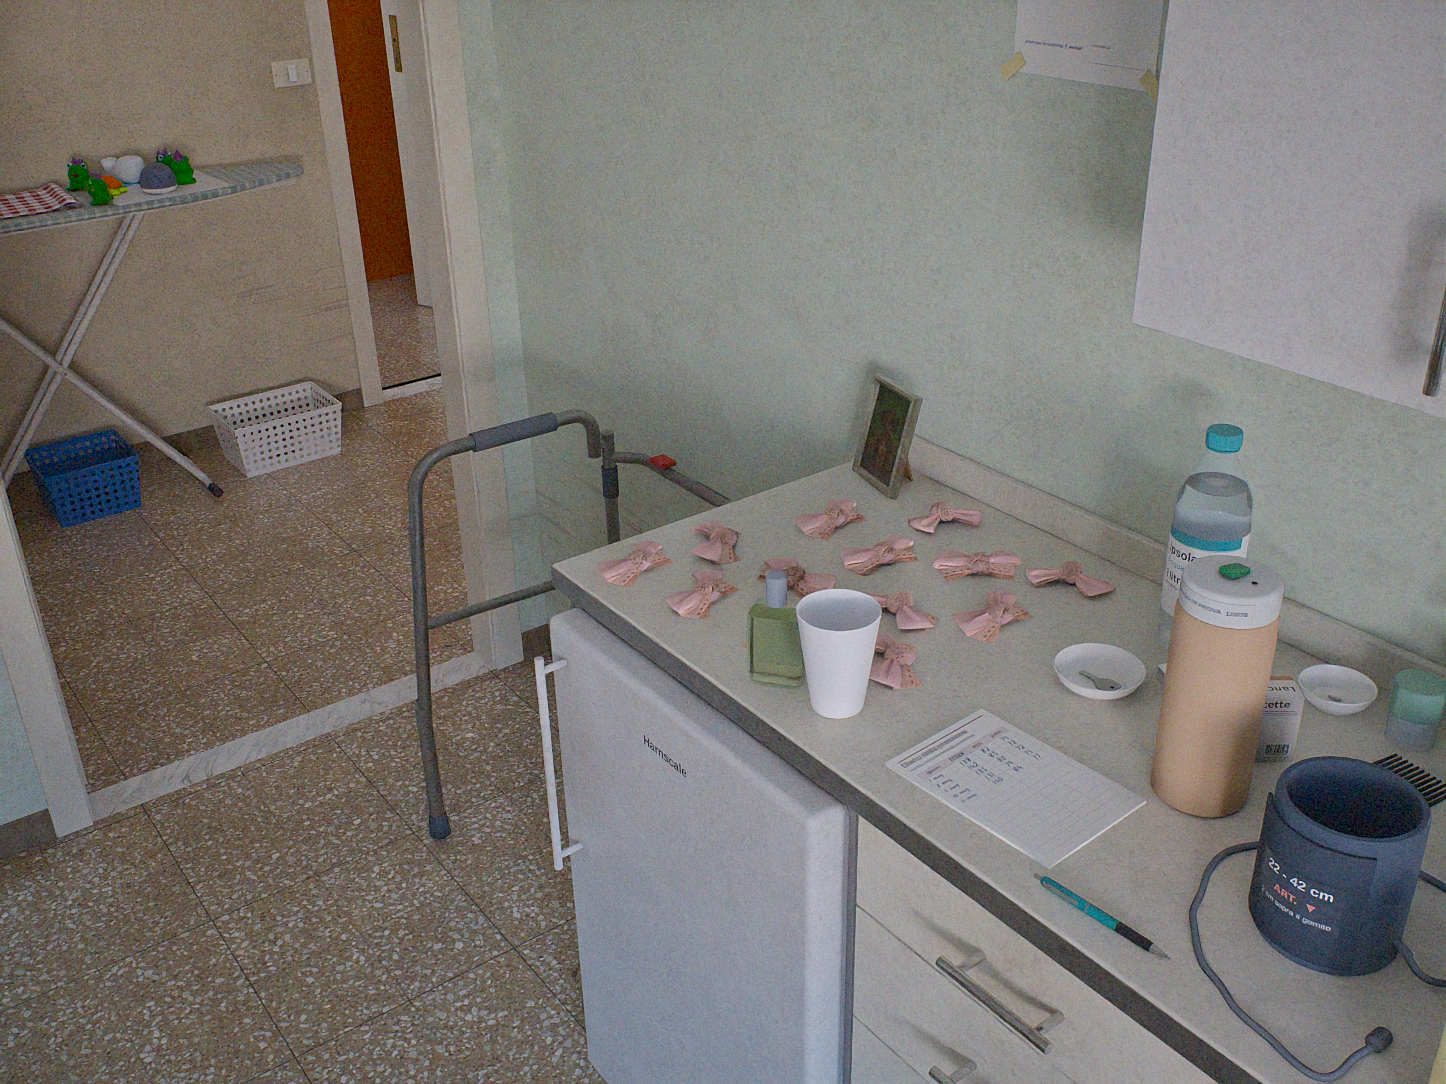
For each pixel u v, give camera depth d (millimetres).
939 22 1802
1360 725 1482
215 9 4059
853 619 1528
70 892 2634
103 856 2724
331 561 3791
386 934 2516
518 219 2873
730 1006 1723
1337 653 1575
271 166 4126
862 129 1975
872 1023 1541
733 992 1705
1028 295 1814
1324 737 1464
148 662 3354
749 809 1541
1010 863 1301
